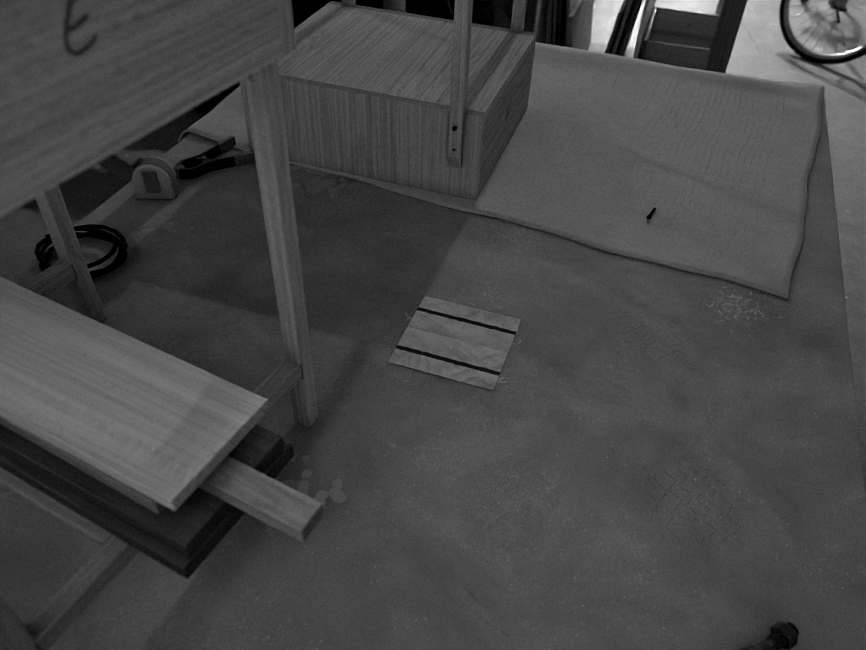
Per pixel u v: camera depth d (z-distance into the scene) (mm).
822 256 1324
